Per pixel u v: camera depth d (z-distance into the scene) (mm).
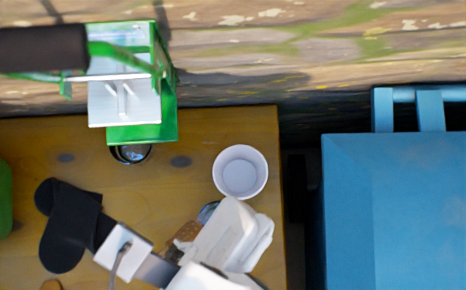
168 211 1202
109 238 645
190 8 676
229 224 752
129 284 1189
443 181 1004
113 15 685
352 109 1365
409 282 989
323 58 917
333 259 1032
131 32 733
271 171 1208
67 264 1189
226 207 771
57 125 1220
